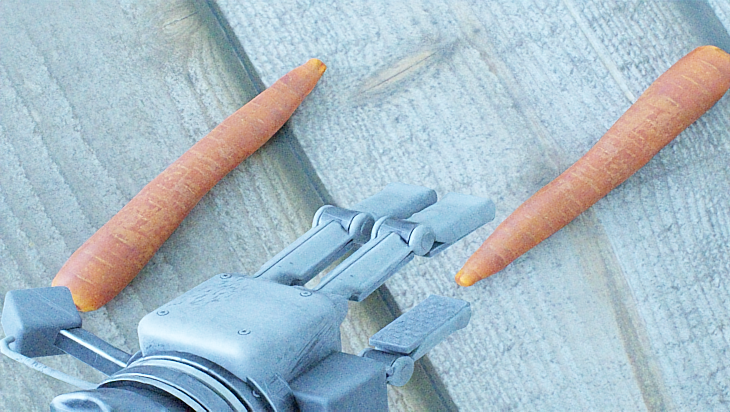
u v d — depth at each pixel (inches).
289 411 27.96
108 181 36.58
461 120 36.92
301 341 28.35
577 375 35.63
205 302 28.72
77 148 36.75
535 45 37.33
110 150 36.74
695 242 36.31
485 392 35.54
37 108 36.96
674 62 37.25
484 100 37.03
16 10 37.49
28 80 37.11
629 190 36.57
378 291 36.04
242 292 28.97
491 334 35.83
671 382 35.60
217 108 36.97
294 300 28.64
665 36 37.40
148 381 27.34
